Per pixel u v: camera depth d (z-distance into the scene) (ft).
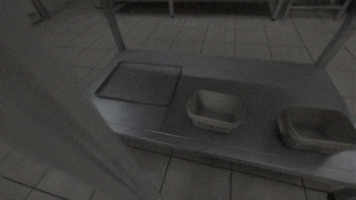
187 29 5.789
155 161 2.573
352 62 3.886
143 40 5.458
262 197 2.131
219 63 2.955
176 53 3.295
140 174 0.654
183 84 2.632
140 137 2.016
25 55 0.210
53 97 0.258
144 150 2.722
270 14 6.186
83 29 6.527
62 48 5.506
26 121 0.240
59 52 5.323
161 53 3.337
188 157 2.579
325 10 6.068
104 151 0.416
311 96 2.265
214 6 7.234
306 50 4.370
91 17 7.440
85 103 0.312
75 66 4.675
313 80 2.480
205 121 1.793
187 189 2.262
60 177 2.504
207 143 1.895
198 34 5.462
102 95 2.501
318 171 1.602
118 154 0.471
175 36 5.480
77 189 2.366
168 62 3.093
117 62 3.229
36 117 0.250
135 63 3.110
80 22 7.101
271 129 1.957
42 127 0.262
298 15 5.934
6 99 0.211
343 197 1.839
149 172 2.461
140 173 0.650
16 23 0.192
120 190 0.565
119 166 0.504
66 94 0.274
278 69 2.720
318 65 2.657
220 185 2.266
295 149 1.767
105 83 2.781
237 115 1.879
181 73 2.832
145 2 8.402
